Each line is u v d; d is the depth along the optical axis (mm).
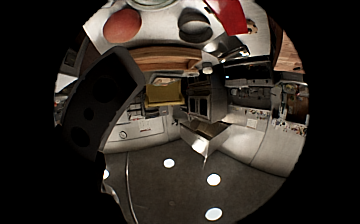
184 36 138
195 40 147
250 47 124
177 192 953
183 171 1693
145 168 1679
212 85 1430
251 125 1372
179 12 62
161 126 3070
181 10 56
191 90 2026
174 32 134
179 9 53
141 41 146
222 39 141
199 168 1754
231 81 1277
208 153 1456
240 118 1694
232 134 1939
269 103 845
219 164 1740
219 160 1918
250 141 1350
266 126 952
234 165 1477
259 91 1077
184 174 1573
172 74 605
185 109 2726
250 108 1178
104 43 71
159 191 935
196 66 429
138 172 1436
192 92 2000
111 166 1200
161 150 2738
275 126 615
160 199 688
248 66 950
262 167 694
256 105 1232
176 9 53
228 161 1744
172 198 759
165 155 2445
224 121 2213
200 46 208
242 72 1048
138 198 538
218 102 1620
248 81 966
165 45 197
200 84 1629
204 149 1480
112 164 1311
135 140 2495
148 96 1395
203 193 851
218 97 1598
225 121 2178
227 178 1108
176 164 2000
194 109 1853
